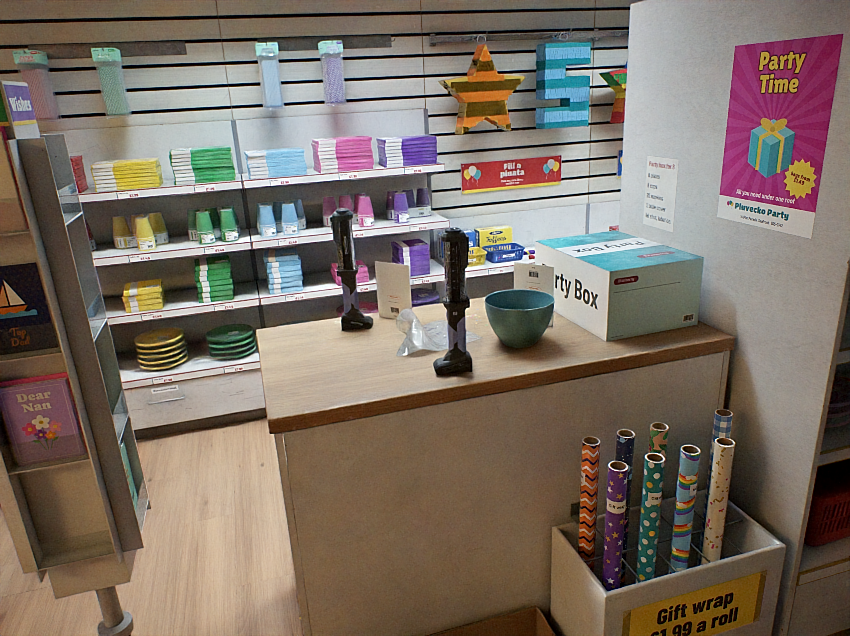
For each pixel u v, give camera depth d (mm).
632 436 1523
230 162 2922
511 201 3691
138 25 2892
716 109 1639
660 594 1472
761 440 1651
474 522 1607
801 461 1534
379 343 1741
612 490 1413
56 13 2792
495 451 1556
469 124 3271
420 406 1455
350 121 3285
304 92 3179
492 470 1572
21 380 1267
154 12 2894
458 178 3544
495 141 3538
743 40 1523
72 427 1311
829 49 1310
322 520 1478
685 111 1751
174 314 2999
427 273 3329
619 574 1490
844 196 1326
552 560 1684
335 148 3038
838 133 1319
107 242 3137
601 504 1710
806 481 1528
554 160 3666
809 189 1404
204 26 2967
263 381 1545
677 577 1470
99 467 1366
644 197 1984
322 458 1427
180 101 3036
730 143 1608
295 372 1586
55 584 1432
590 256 1756
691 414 1701
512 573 1697
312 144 3102
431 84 3343
